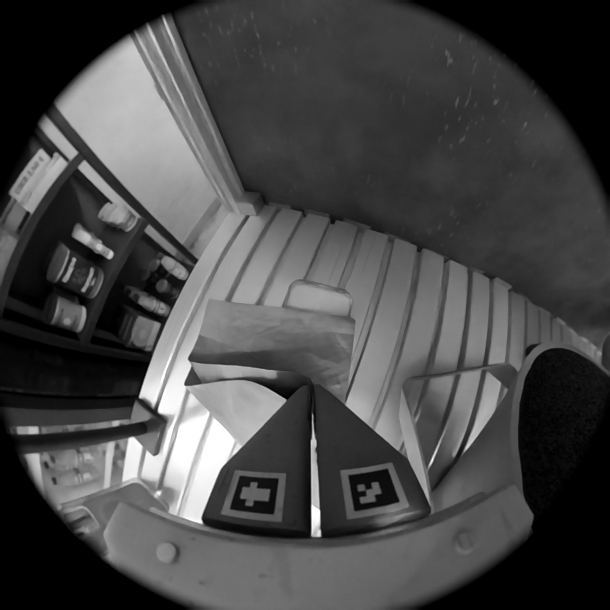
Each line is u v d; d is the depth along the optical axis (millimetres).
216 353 217
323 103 119
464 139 93
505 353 178
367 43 57
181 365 218
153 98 447
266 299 233
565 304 142
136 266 839
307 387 118
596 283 76
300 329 205
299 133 157
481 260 200
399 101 93
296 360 194
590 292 92
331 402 98
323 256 244
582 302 113
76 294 487
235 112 143
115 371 538
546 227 102
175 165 798
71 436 80
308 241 253
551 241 108
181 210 990
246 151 196
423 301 213
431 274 222
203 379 173
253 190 264
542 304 178
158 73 72
